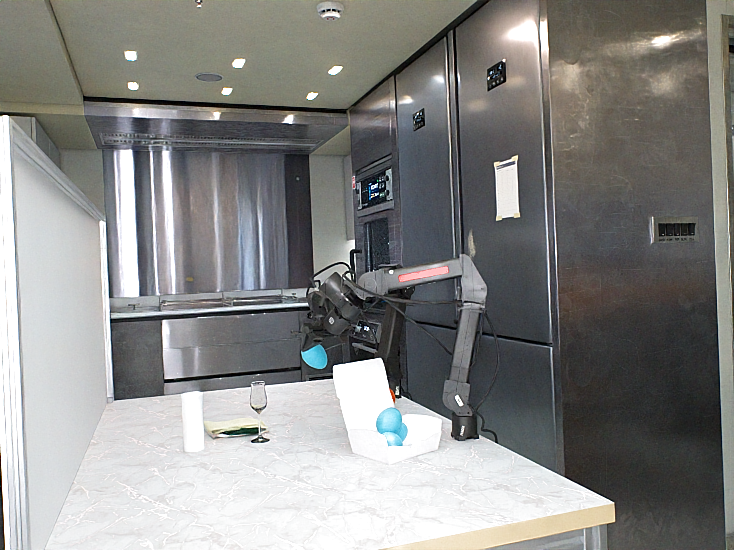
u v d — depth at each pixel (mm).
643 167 2183
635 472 2163
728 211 2313
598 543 1084
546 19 2052
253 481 1268
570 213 2077
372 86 3560
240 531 1026
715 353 2292
